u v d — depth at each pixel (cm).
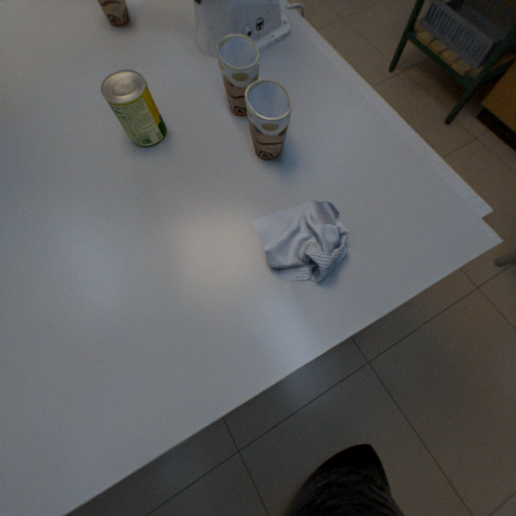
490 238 45.1
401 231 45.9
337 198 48.3
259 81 43.4
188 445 100.7
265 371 39.0
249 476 97.1
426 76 161.3
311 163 51.0
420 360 108.6
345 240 44.1
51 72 61.0
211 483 96.7
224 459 99.0
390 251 44.7
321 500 78.3
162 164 51.7
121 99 44.0
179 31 64.8
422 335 111.8
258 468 97.8
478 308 115.0
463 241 45.0
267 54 61.4
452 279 119.5
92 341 41.0
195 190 49.6
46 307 42.9
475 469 96.2
